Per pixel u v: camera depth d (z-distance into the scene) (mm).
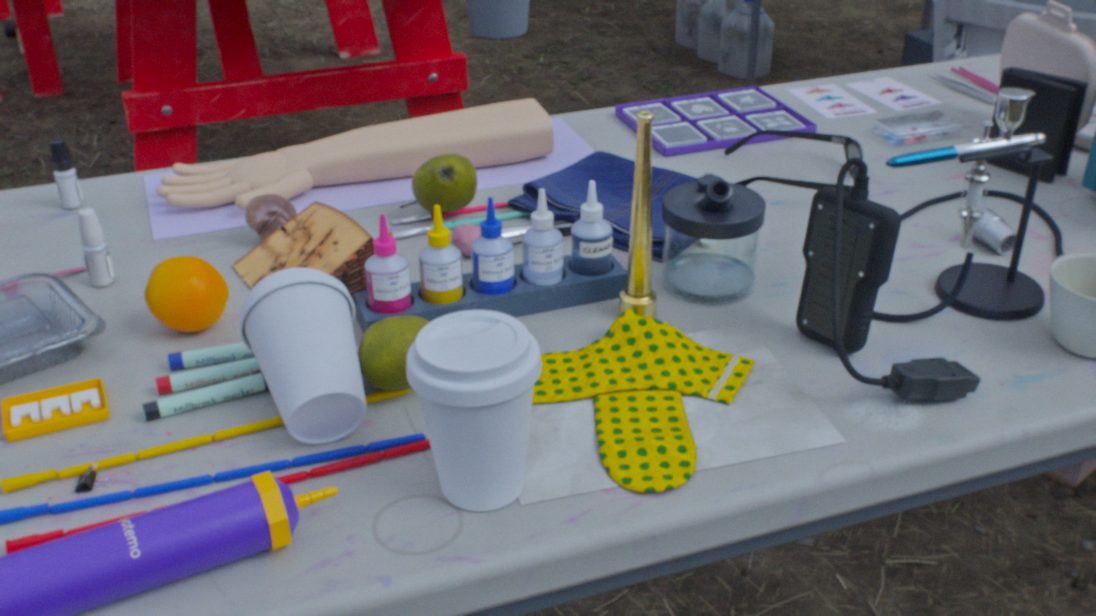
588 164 1258
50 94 3668
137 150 2727
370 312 983
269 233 1125
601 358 944
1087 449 955
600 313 1027
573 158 1327
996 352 968
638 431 866
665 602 1736
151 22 2601
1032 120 1253
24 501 807
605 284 1038
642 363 936
